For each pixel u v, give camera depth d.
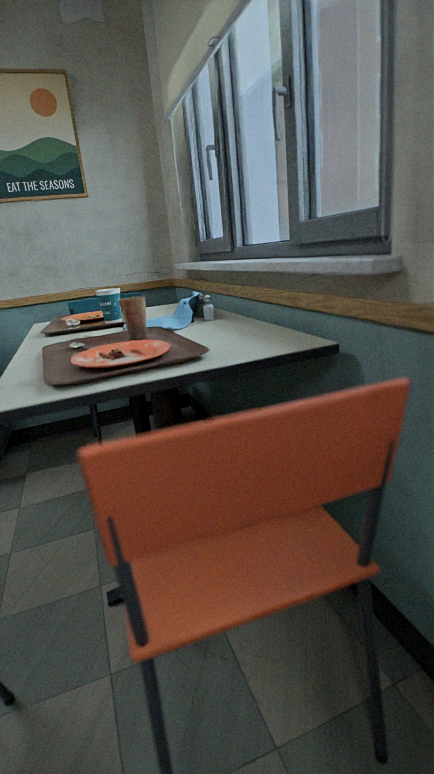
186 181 1.927
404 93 0.639
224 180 1.530
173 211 2.086
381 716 0.695
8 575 1.292
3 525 1.558
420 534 0.809
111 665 0.965
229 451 0.428
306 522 0.740
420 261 0.685
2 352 2.107
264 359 0.824
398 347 0.766
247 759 0.750
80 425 2.380
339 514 1.101
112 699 0.885
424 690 0.836
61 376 0.826
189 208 1.969
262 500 0.480
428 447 0.743
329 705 0.830
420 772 0.698
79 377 0.805
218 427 0.409
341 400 0.448
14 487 1.831
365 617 0.652
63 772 0.752
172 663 0.957
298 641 0.981
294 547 0.682
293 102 1.008
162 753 0.570
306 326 1.067
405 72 0.627
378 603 1.011
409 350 0.741
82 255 2.123
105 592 1.191
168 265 2.304
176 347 0.981
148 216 2.188
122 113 1.997
